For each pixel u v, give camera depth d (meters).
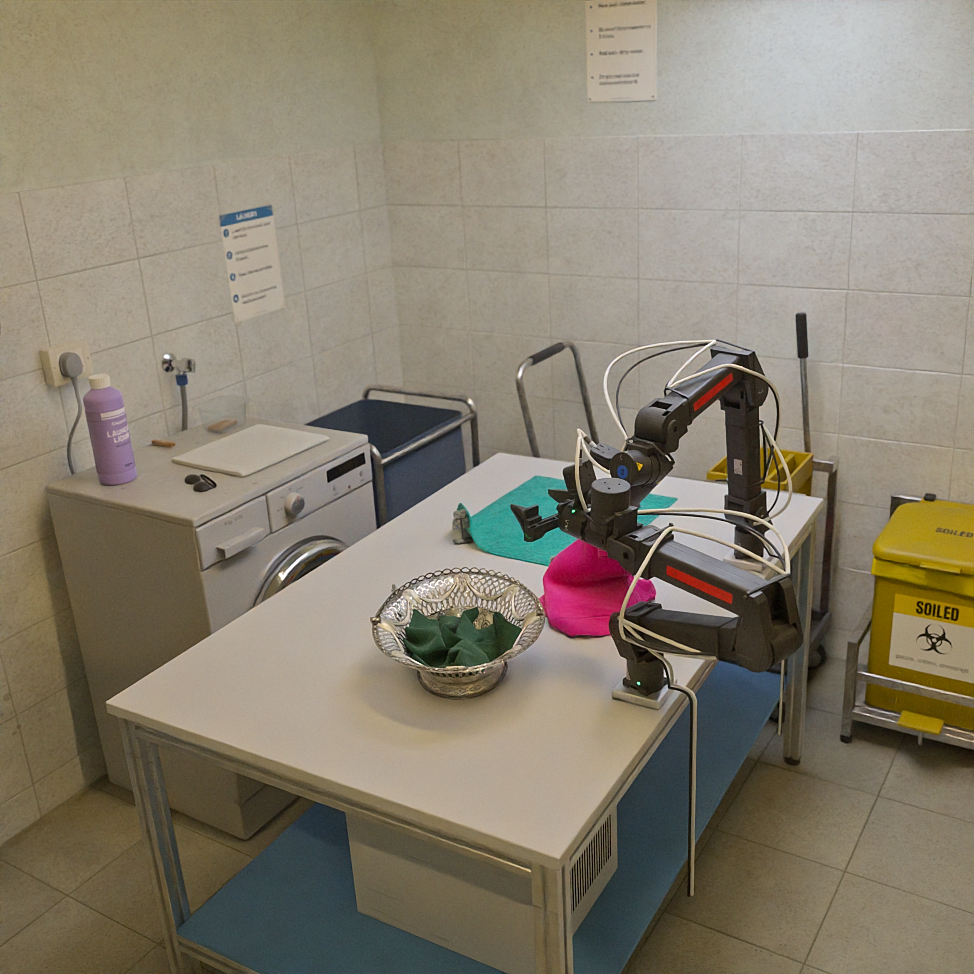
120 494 2.420
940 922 2.221
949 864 2.376
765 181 2.848
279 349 3.193
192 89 2.782
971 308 2.682
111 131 2.594
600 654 1.902
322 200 3.256
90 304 2.609
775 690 2.643
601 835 1.989
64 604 2.674
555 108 3.102
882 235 2.737
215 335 2.969
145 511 2.334
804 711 2.703
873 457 2.942
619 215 3.101
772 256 2.905
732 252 2.960
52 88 2.444
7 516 2.502
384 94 3.394
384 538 2.432
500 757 1.635
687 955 2.178
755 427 2.068
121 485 2.475
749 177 2.866
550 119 3.122
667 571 1.625
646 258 3.101
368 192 3.433
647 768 2.381
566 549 2.092
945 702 2.665
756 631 1.500
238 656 1.968
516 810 1.516
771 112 2.786
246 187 2.985
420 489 3.099
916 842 2.448
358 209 3.404
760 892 2.329
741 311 3.002
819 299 2.876
